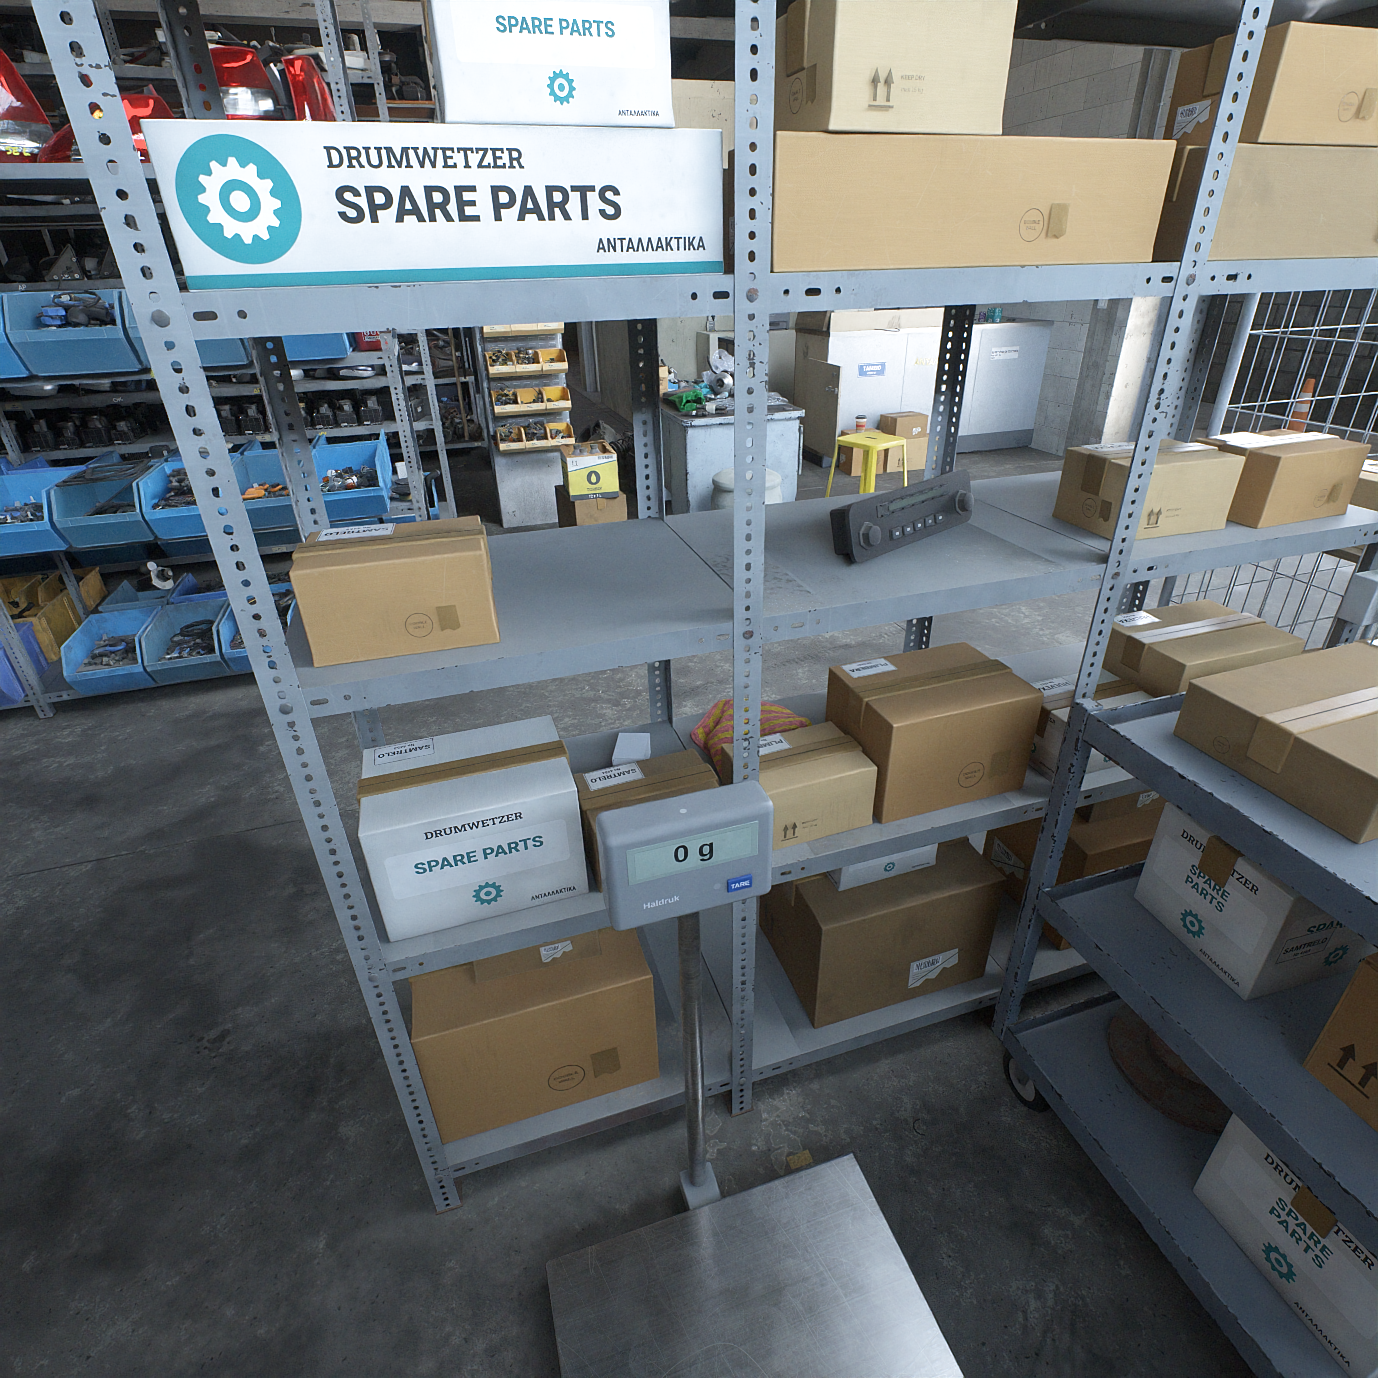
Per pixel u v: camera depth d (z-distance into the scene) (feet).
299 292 2.292
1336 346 23.441
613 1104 4.622
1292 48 2.991
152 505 8.710
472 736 4.001
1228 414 25.650
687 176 2.554
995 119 2.776
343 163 2.260
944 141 2.756
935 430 4.987
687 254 2.663
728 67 36.437
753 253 2.940
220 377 13.595
